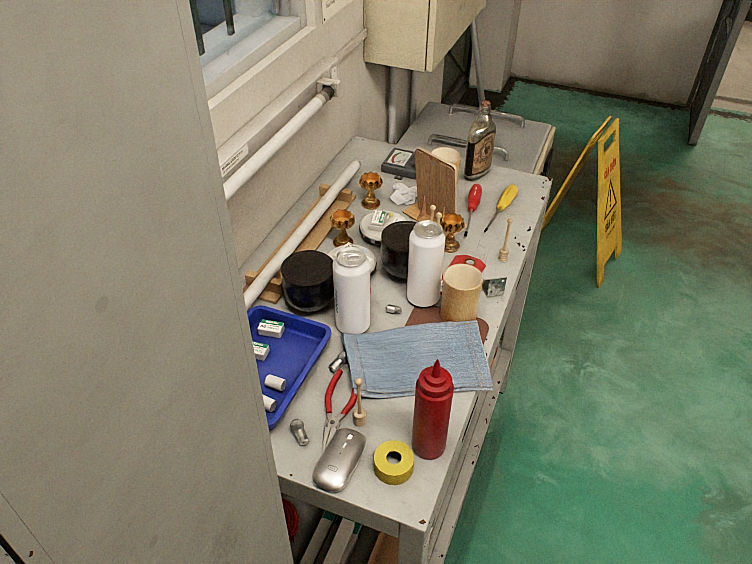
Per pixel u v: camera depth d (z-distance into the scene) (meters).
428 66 1.629
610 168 2.378
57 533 0.382
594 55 3.723
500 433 2.030
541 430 2.040
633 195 3.029
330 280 1.187
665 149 3.348
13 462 0.333
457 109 2.129
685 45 3.510
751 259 2.685
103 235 0.353
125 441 0.423
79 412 0.372
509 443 2.003
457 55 3.628
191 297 0.454
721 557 1.741
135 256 0.384
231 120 1.172
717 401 2.133
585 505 1.850
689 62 3.556
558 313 2.434
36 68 0.285
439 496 0.975
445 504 1.613
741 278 2.595
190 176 0.415
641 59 3.641
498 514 1.827
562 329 2.372
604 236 2.471
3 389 0.315
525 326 2.382
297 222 1.446
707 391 2.164
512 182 1.591
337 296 1.141
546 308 2.454
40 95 0.291
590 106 3.700
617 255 2.670
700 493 1.882
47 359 0.337
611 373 2.218
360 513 0.957
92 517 0.411
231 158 1.134
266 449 0.663
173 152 0.392
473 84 3.849
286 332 1.198
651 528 1.800
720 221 2.882
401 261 1.249
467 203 1.521
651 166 3.222
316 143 1.546
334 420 1.044
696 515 1.830
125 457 0.428
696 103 3.500
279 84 1.304
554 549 1.752
